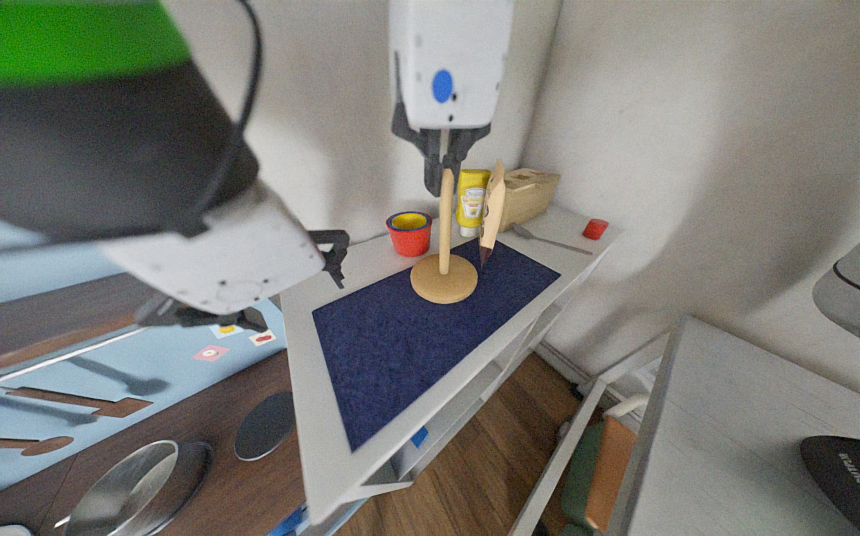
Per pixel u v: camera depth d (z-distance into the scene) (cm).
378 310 27.9
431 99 15.5
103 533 23.4
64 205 6.9
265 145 27.4
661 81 38.2
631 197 48.2
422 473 64.6
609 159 48.6
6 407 23.7
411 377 20.8
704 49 33.5
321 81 27.4
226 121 9.7
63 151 6.1
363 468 15.8
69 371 25.4
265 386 37.9
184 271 12.5
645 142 42.9
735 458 24.6
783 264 35.5
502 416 76.9
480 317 27.1
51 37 5.1
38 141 5.8
